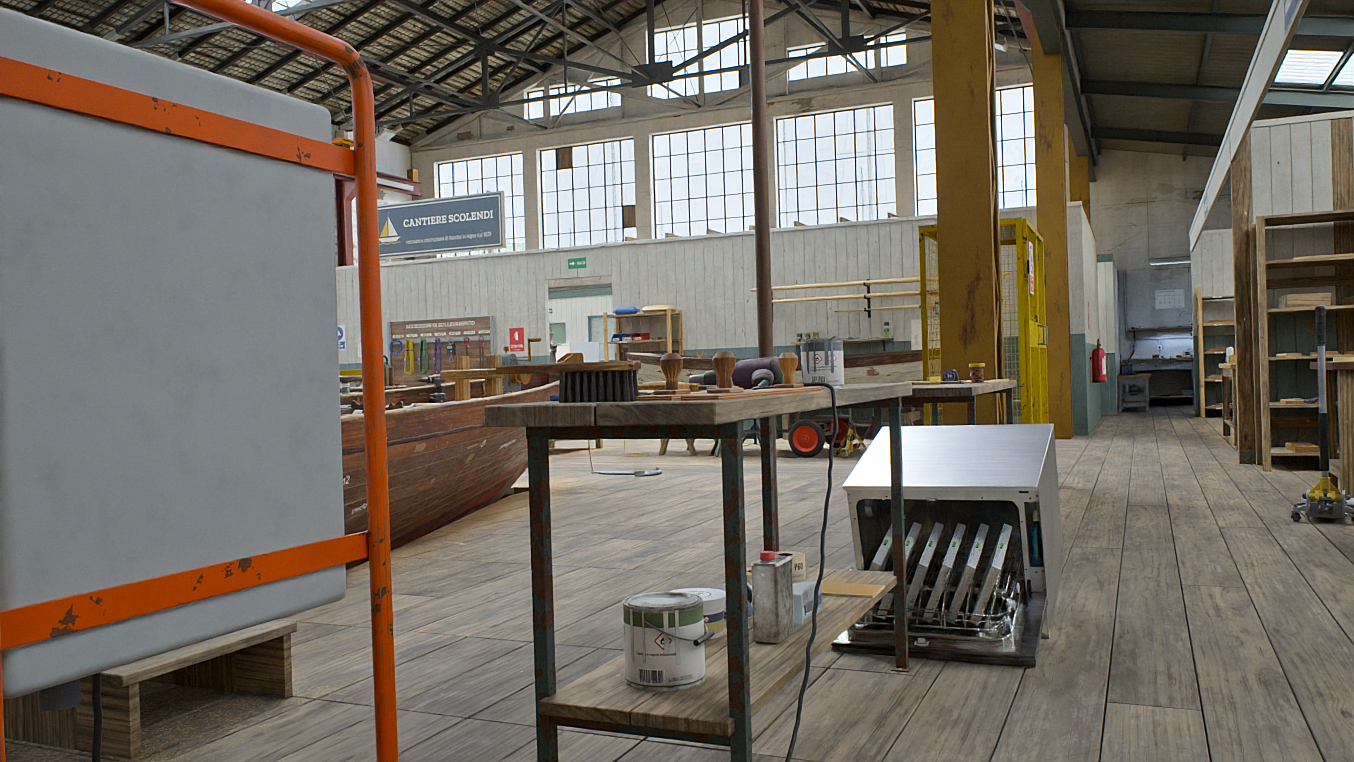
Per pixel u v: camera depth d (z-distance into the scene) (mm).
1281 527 5348
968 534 3878
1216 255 15639
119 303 942
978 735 2479
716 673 2102
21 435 857
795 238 13851
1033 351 6746
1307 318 8366
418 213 16308
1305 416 8384
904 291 13286
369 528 1217
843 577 3032
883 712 2667
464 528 6223
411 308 16387
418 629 3716
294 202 1140
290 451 1126
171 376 990
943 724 2563
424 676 3120
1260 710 2593
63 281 894
